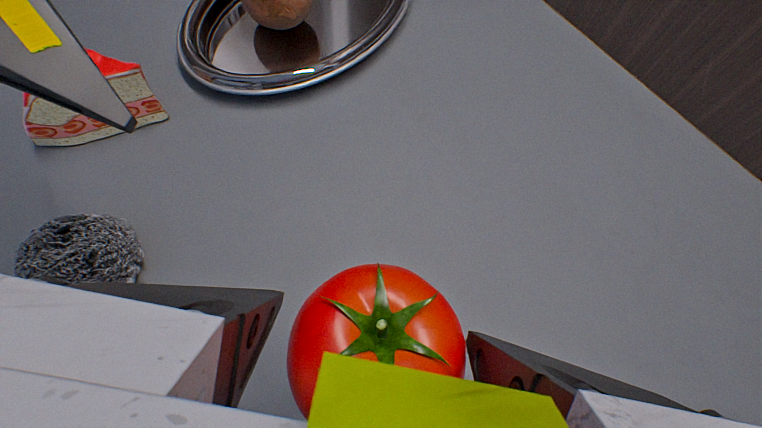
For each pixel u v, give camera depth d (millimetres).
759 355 322
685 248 356
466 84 415
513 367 99
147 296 80
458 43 437
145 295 80
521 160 382
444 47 433
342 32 431
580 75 430
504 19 456
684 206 373
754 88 354
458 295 326
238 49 412
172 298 83
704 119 401
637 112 414
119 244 295
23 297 62
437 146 382
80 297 65
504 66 428
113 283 86
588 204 367
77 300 64
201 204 343
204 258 324
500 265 338
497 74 423
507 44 441
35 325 57
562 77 427
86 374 50
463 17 453
